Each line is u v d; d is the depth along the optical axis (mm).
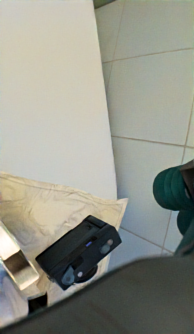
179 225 107
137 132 727
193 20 618
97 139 498
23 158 438
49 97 444
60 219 483
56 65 442
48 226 474
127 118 762
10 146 425
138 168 709
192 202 77
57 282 421
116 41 841
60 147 466
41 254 468
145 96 719
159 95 682
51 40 431
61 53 442
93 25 462
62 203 481
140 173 702
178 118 630
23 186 443
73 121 471
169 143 642
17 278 346
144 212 676
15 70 411
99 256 452
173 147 632
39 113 440
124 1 834
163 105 669
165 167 643
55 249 466
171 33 670
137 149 720
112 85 830
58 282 422
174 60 655
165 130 656
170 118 648
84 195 500
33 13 409
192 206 78
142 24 757
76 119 473
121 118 781
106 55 872
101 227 467
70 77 456
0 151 419
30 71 423
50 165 462
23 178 441
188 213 104
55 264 435
